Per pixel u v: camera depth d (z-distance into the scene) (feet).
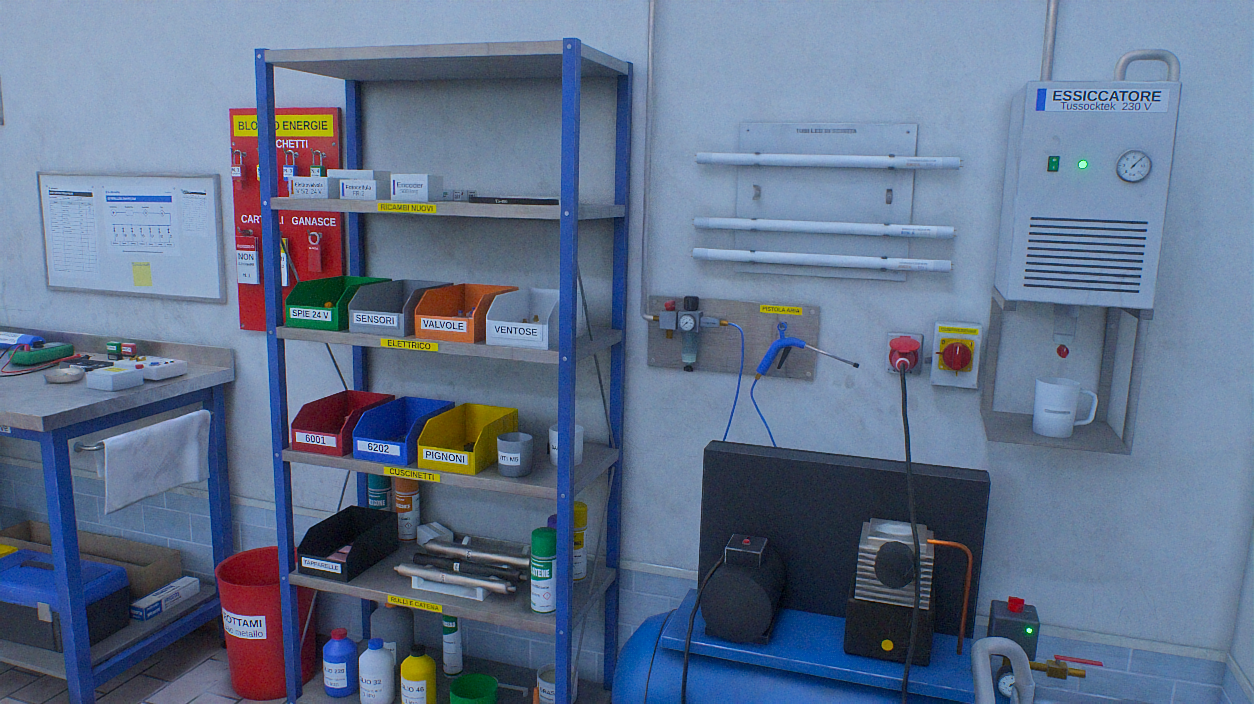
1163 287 6.137
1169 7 5.842
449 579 7.196
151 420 9.273
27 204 9.328
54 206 9.155
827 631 6.564
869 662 6.138
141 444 7.455
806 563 6.793
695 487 7.482
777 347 6.867
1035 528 6.677
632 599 7.824
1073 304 5.453
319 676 8.027
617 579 7.776
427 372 8.112
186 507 9.296
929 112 6.425
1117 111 5.192
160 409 8.036
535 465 7.017
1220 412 6.152
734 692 6.286
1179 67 5.725
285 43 8.005
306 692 7.765
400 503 8.082
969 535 6.374
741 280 7.066
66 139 9.007
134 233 8.872
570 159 6.032
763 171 6.830
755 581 6.222
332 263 8.158
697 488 7.478
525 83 7.353
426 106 7.669
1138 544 6.466
